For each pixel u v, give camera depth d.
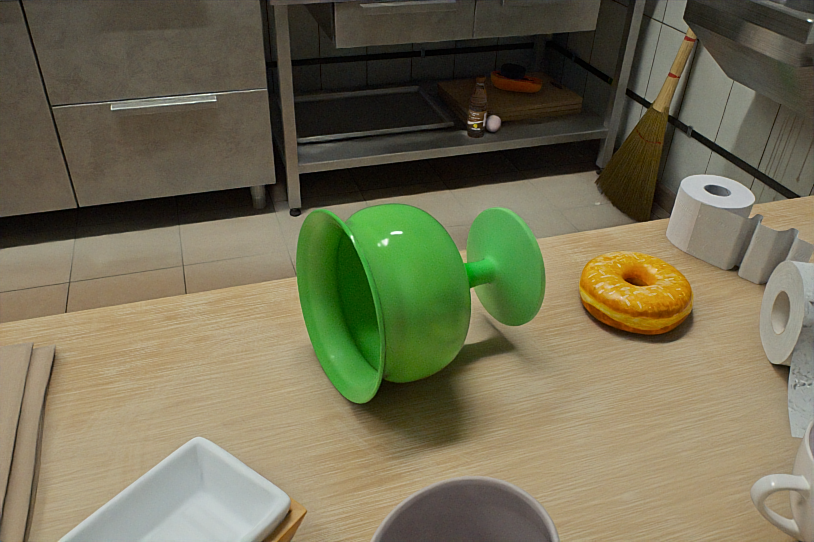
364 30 2.132
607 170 2.547
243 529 0.423
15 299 2.003
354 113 2.661
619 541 0.449
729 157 2.200
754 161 2.109
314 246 0.556
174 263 2.174
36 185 2.100
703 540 0.451
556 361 0.589
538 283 0.552
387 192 2.594
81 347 0.587
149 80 2.031
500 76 2.758
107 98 2.023
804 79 1.536
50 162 2.075
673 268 0.653
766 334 0.610
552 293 0.669
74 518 0.452
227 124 2.178
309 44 2.802
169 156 2.177
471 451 0.507
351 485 0.479
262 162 2.286
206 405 0.537
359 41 2.147
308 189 2.596
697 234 0.717
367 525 0.453
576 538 0.450
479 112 2.474
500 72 2.795
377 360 0.577
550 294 0.668
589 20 2.352
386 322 0.470
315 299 0.579
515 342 0.608
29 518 0.448
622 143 2.741
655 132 2.345
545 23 2.308
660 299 0.610
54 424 0.517
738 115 2.142
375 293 0.455
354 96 2.799
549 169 2.790
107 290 2.050
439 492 0.362
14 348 0.565
